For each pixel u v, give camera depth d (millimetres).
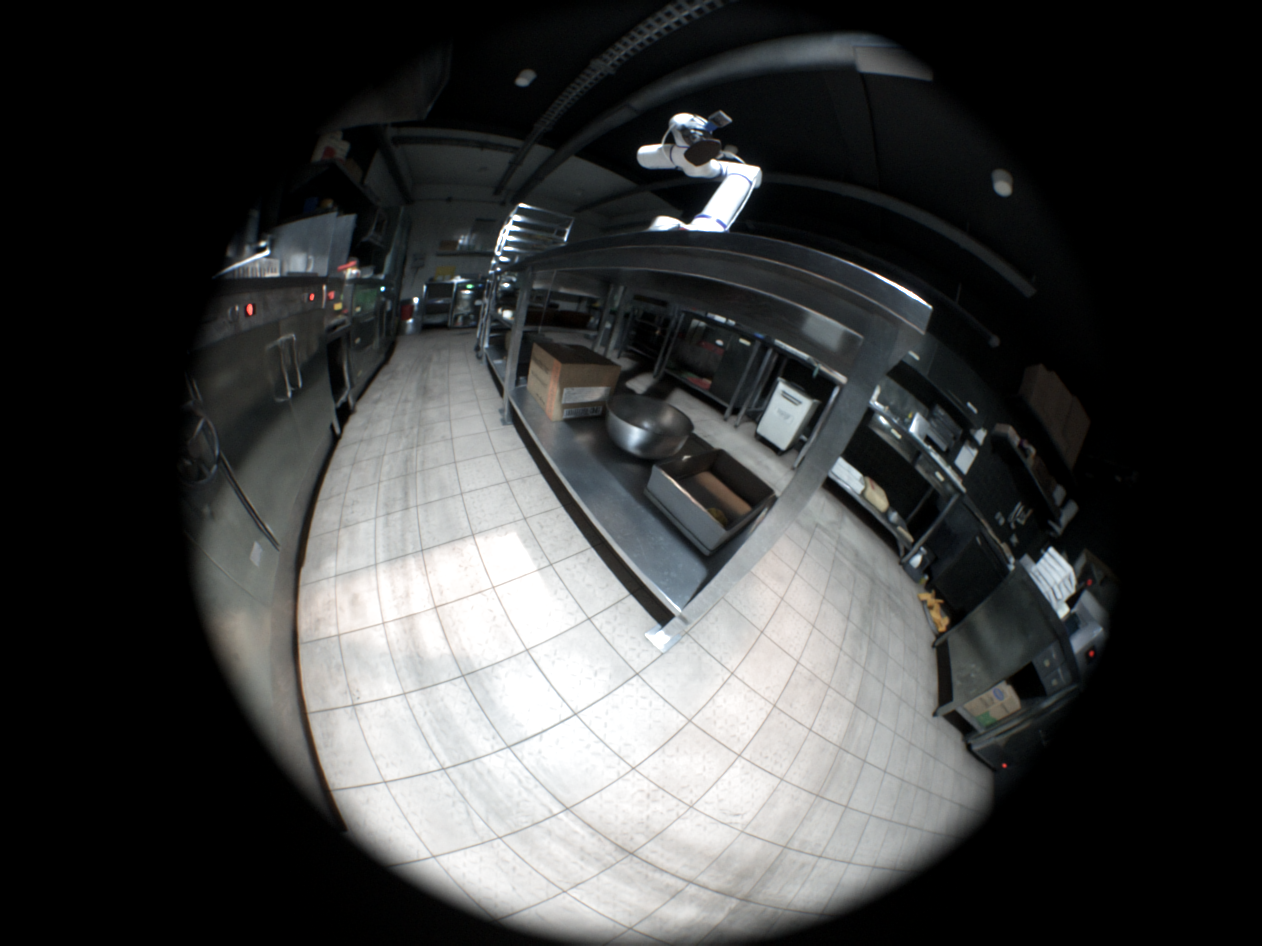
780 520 330
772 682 538
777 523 334
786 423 1997
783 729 379
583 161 1317
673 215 2665
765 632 711
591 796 162
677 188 1932
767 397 2600
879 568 1225
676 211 2600
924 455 1122
